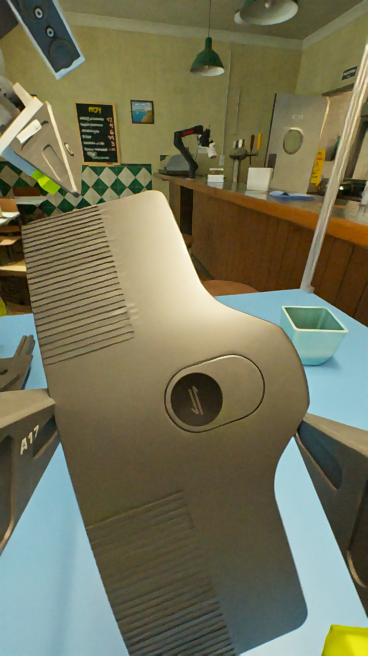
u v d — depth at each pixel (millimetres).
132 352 75
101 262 83
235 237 2249
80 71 3704
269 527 72
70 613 219
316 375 474
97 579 237
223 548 71
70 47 164
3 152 162
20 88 159
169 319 77
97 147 4175
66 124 164
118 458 70
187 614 71
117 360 74
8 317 631
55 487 304
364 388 448
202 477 71
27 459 60
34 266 83
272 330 77
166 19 3489
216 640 73
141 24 3563
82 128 4016
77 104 3864
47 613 219
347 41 3353
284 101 3702
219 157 4627
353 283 1135
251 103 4322
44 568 243
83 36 3538
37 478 66
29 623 214
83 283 81
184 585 71
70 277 81
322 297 1322
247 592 73
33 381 449
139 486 70
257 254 1913
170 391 73
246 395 74
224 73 4052
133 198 93
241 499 72
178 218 4222
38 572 241
